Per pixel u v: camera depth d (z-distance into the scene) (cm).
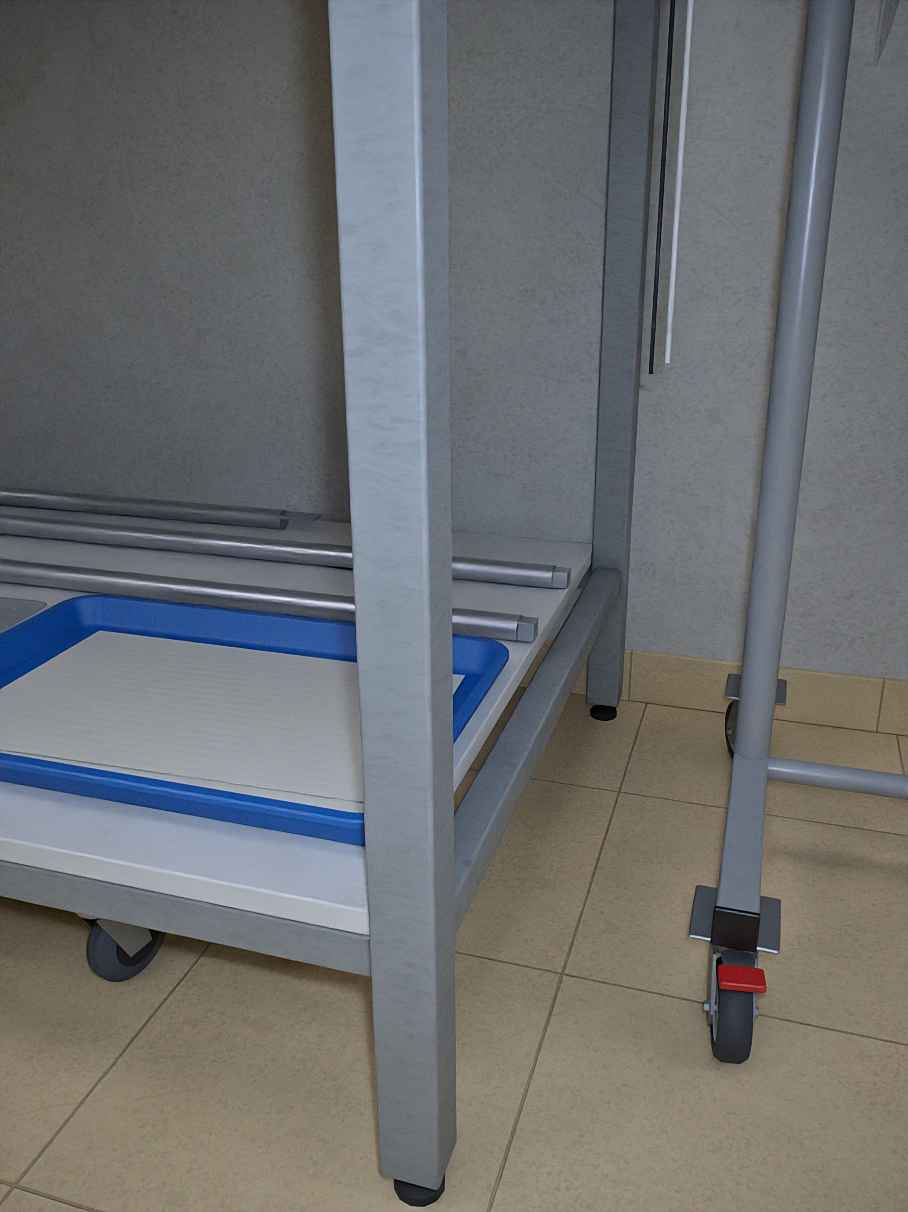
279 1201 65.3
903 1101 72.3
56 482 148.9
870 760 117.6
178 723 78.3
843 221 107.1
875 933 89.3
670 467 121.3
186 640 94.8
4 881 66.4
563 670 92.9
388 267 44.5
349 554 113.2
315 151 121.3
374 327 45.7
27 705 81.4
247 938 61.5
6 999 82.5
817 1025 79.2
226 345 133.3
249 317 131.0
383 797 54.3
